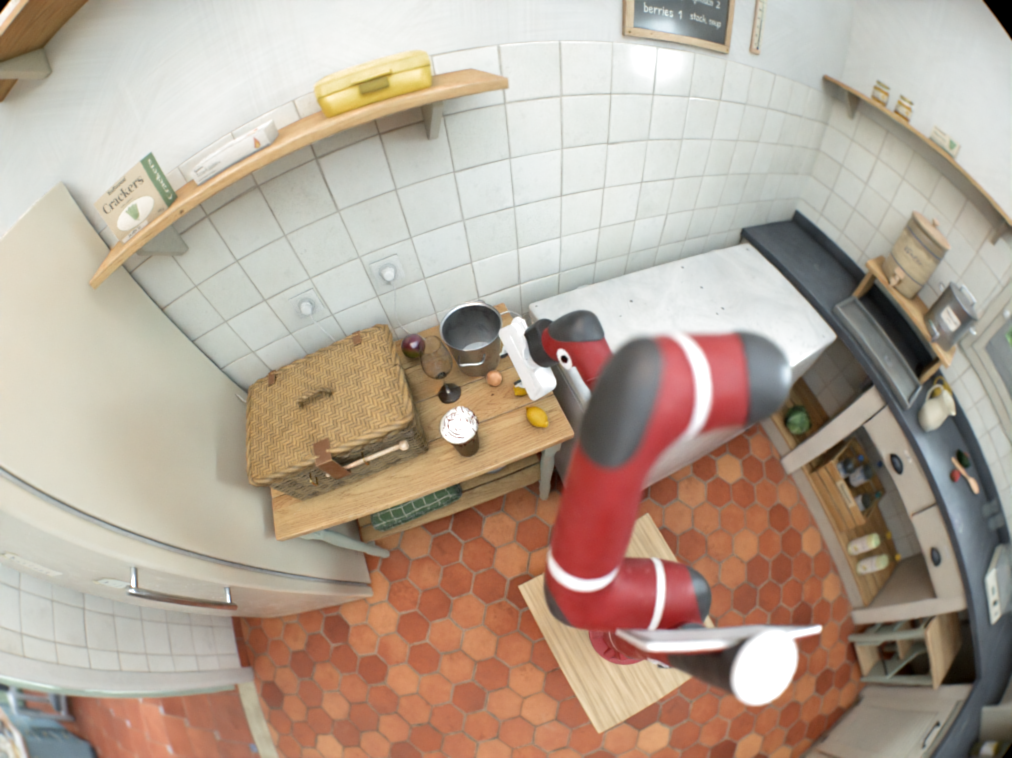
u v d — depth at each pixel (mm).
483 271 1075
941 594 439
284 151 422
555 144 785
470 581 1458
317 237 772
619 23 514
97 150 289
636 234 1150
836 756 446
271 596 853
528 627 1326
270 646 1294
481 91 461
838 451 1249
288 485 785
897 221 719
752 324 997
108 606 612
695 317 1031
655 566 495
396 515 1375
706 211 1145
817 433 1227
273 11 305
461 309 1003
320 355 883
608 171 898
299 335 990
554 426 946
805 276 1093
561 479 1617
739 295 1069
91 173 313
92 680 340
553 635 740
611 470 309
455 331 1042
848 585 1062
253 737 982
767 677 202
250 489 884
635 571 487
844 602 1047
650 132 809
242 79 392
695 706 1003
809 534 1301
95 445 369
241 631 1317
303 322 960
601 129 774
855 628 943
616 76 643
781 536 1337
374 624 1372
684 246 1282
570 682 669
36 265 227
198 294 717
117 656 523
